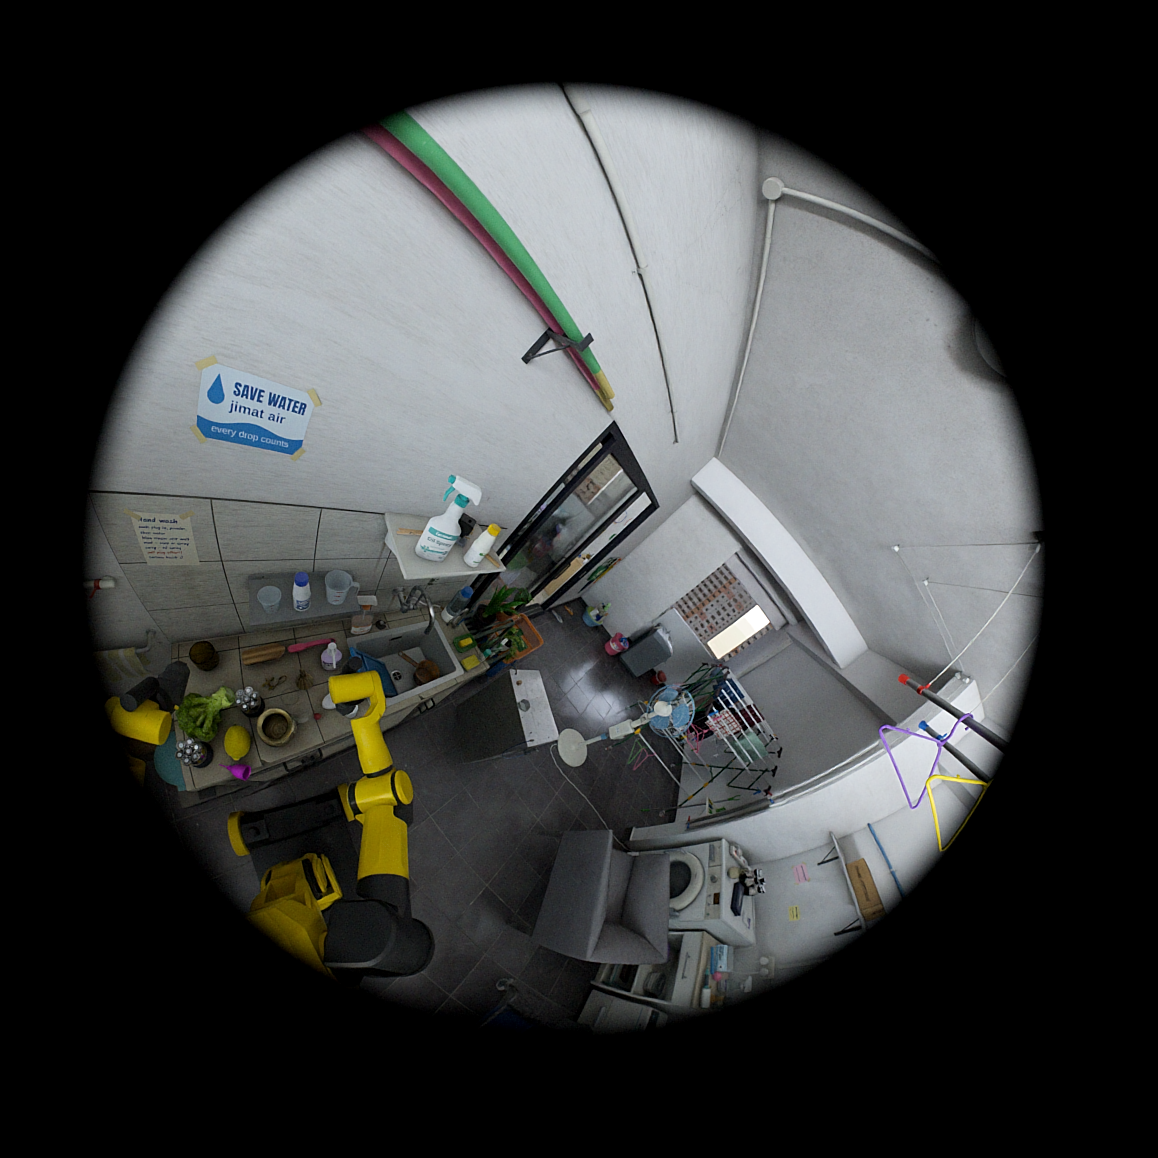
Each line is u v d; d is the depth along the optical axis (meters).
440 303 0.277
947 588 0.426
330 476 0.397
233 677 0.338
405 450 0.491
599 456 1.087
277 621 0.383
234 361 0.126
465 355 0.393
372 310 0.222
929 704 0.474
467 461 0.650
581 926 0.444
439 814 0.935
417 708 0.976
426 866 0.656
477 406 0.521
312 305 0.157
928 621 0.600
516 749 1.024
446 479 0.653
